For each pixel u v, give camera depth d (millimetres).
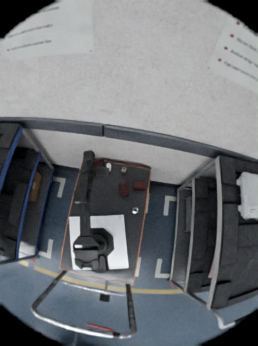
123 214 1069
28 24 295
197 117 703
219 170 828
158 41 393
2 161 736
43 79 573
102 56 473
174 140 878
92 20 327
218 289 581
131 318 541
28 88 618
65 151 1252
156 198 1643
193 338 1045
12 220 910
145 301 1254
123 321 1144
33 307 421
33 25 305
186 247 1308
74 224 995
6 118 827
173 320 1168
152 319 1170
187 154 1037
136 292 1287
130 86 602
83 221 605
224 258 643
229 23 253
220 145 868
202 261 967
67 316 1094
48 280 1229
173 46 400
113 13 307
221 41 326
